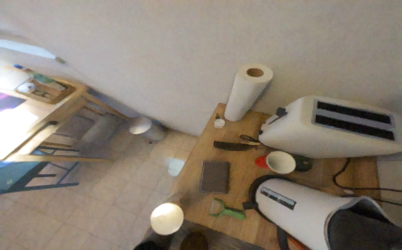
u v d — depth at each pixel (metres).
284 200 0.222
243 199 0.338
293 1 0.167
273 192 0.261
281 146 0.348
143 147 1.319
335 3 0.158
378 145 0.213
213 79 0.366
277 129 0.296
